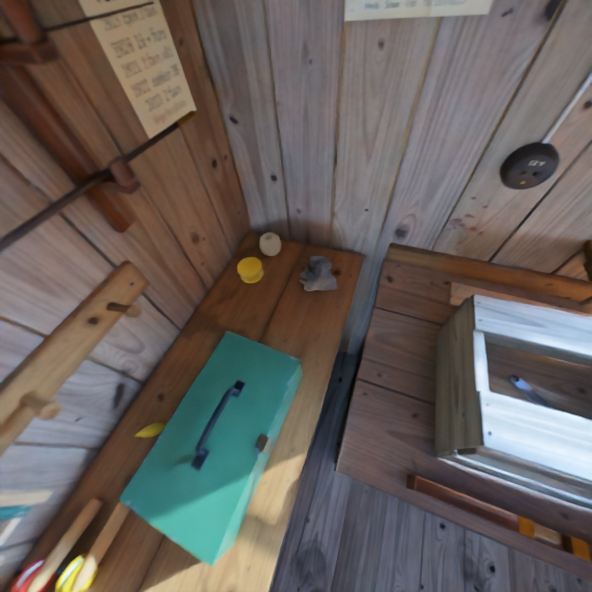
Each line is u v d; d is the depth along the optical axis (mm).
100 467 512
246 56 505
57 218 363
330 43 448
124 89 399
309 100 530
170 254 582
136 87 415
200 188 618
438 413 516
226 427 444
